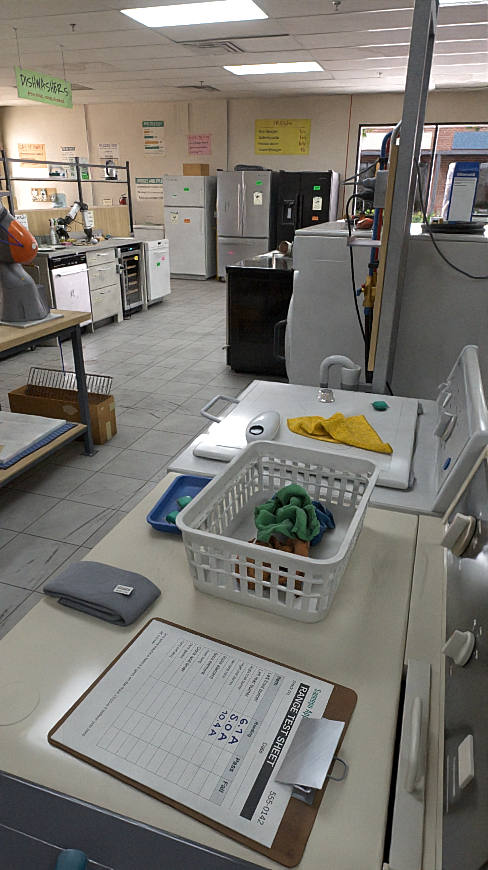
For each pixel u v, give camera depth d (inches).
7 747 25.28
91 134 401.53
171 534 40.92
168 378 188.35
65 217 240.74
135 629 32.10
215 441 54.00
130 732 25.84
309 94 342.24
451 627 30.26
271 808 22.75
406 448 53.07
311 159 361.86
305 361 88.39
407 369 83.62
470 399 48.95
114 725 26.16
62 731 25.84
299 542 36.18
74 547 99.80
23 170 429.41
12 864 18.47
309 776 23.37
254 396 65.78
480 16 184.63
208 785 23.59
